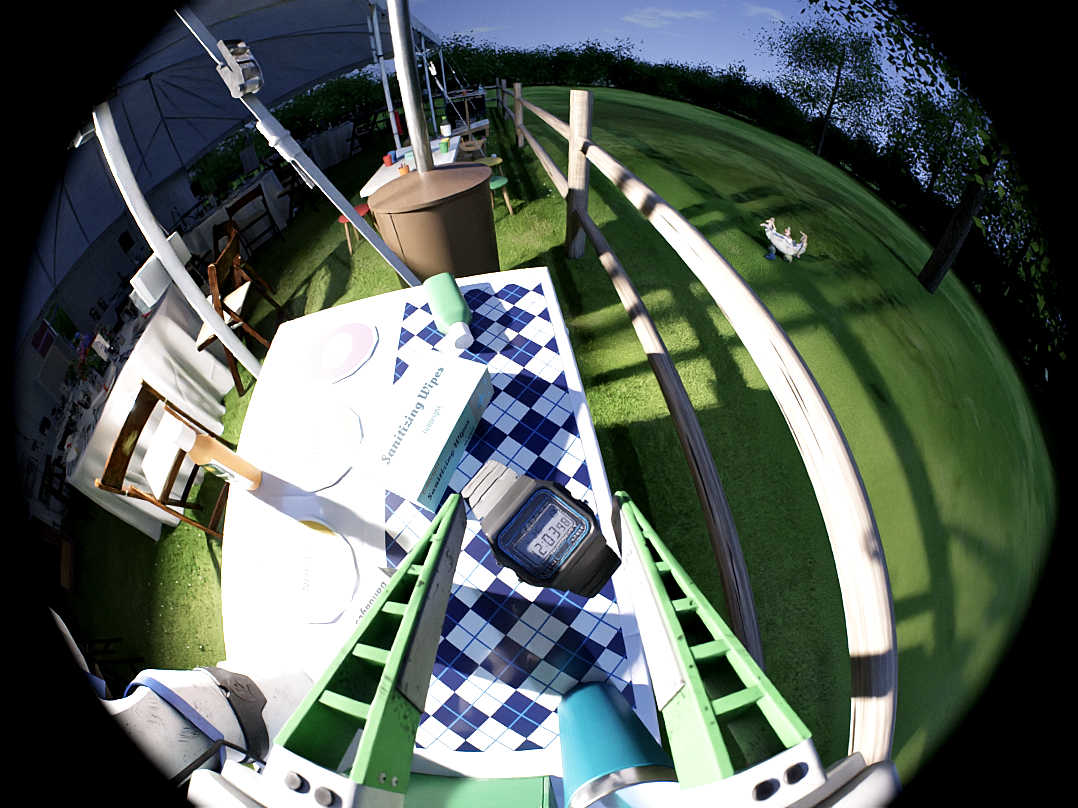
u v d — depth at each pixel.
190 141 2.550
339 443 0.394
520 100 2.577
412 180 0.839
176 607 0.605
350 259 1.957
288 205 2.696
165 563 0.728
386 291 1.721
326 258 2.058
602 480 0.370
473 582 0.307
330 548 0.315
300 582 0.285
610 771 0.084
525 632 0.277
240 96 0.190
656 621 0.061
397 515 0.346
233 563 0.282
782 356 0.427
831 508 0.318
